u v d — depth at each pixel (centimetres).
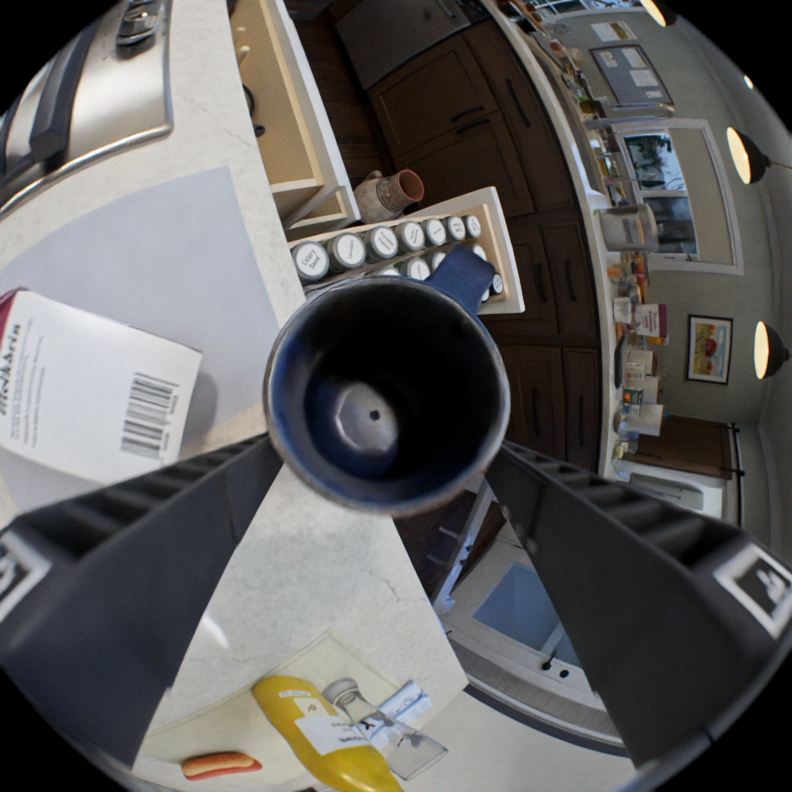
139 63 7.1
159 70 8.8
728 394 210.8
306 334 9.6
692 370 243.1
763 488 126.3
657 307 92.5
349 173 119.6
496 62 61.5
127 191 11.9
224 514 6.0
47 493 10.3
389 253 37.9
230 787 13.6
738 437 190.5
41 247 8.5
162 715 12.5
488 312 61.6
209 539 5.2
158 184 13.2
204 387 17.8
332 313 9.9
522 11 57.7
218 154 15.3
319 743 13.8
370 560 28.7
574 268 90.6
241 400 19.6
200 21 8.2
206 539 5.1
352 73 105.1
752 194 94.1
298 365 10.5
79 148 7.6
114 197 11.4
